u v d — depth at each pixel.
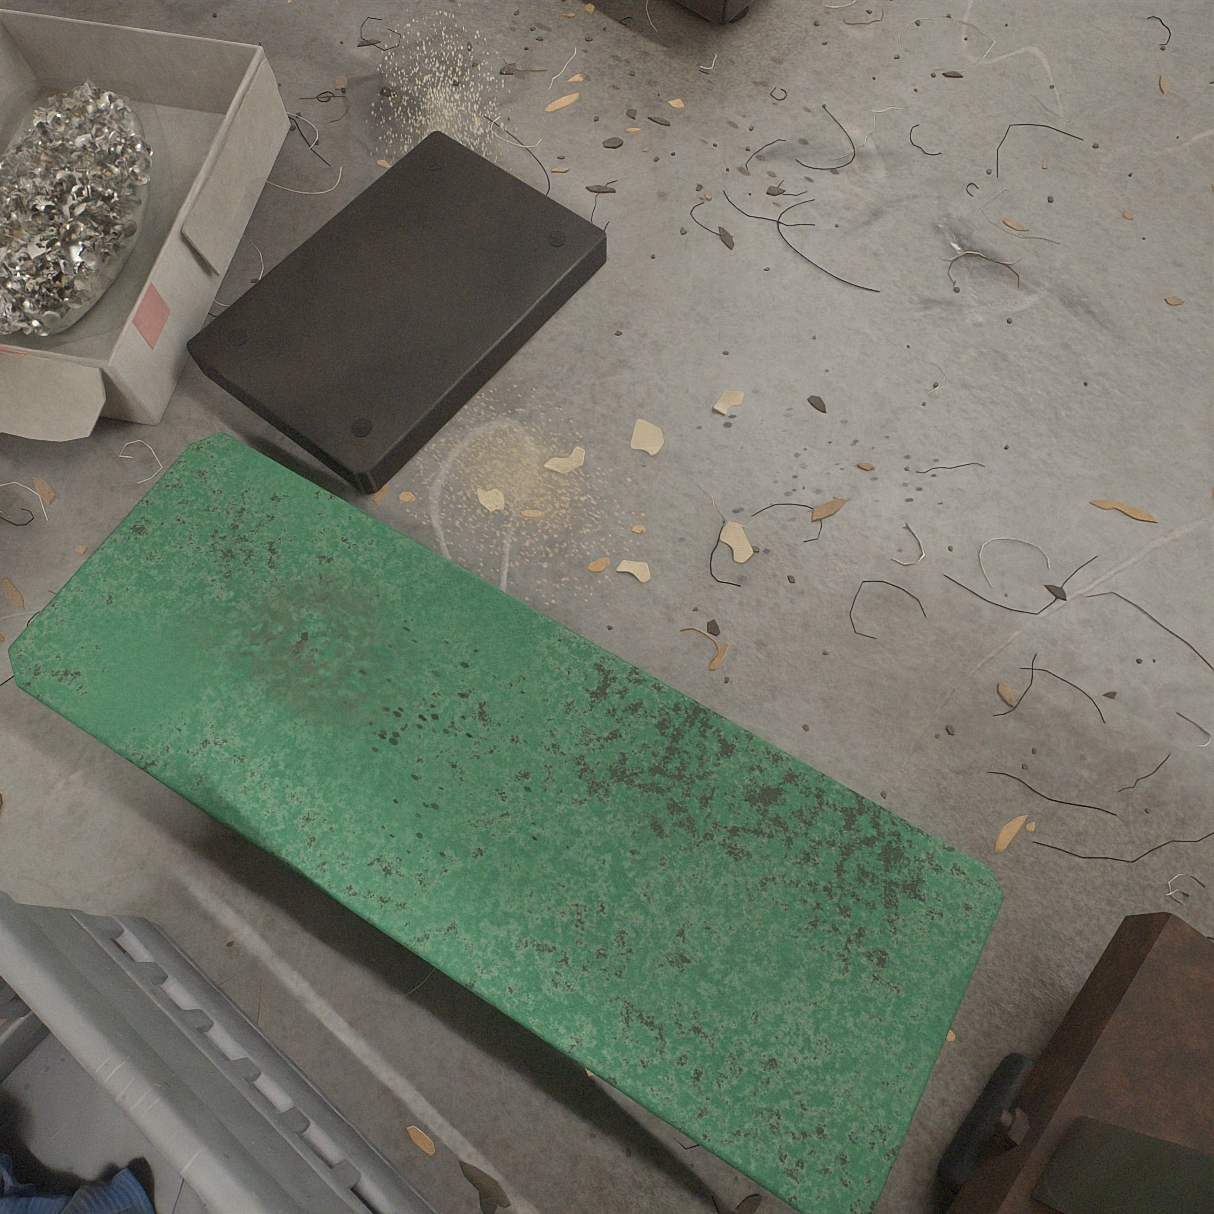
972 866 0.373
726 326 0.508
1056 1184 0.299
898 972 0.358
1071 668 0.434
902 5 0.606
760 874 0.372
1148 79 0.582
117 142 0.493
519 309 0.485
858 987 0.356
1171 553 0.457
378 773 0.386
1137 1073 0.324
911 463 0.476
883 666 0.434
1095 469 0.475
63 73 0.558
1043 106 0.572
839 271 0.523
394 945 0.387
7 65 0.541
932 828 0.406
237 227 0.523
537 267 0.495
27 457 0.475
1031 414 0.487
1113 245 0.531
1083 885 0.397
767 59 0.587
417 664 0.404
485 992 0.355
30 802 0.409
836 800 0.383
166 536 0.427
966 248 0.530
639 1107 0.365
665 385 0.493
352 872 0.371
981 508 0.466
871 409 0.488
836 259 0.526
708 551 0.457
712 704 0.427
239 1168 0.250
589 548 0.457
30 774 0.413
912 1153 0.359
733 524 0.458
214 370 0.471
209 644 0.407
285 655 0.406
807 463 0.476
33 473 0.471
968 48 0.591
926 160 0.555
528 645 0.408
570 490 0.467
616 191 0.545
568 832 0.377
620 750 0.390
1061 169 0.553
